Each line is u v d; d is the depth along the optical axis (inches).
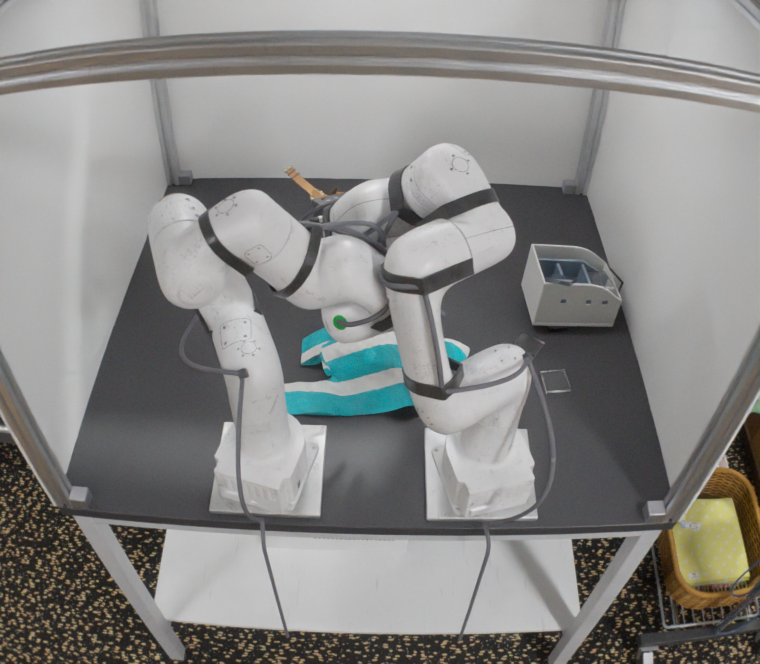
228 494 43.43
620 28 55.27
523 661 68.42
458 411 36.07
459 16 56.51
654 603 72.55
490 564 66.69
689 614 71.33
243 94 61.98
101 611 70.18
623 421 49.65
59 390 44.40
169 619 61.55
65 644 66.88
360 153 66.64
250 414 39.47
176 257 31.40
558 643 64.53
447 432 36.97
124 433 47.80
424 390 35.37
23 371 39.06
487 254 34.29
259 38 22.44
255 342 38.26
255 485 41.91
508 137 65.11
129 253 57.82
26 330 39.40
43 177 40.44
